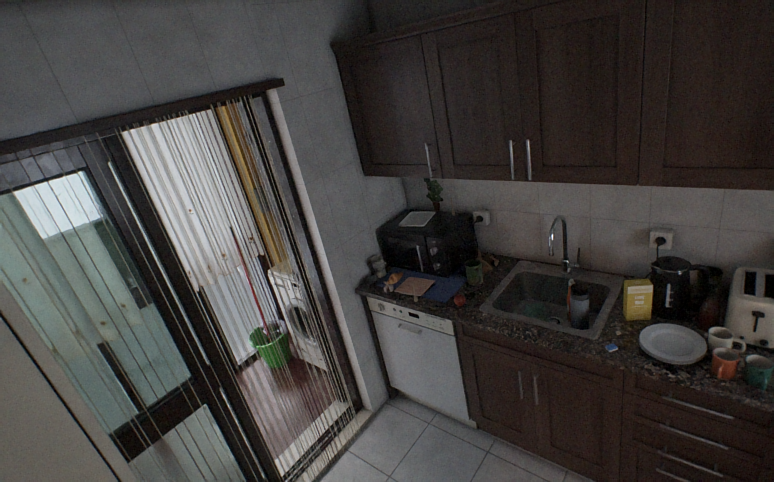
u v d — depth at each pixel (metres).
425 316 2.194
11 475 0.505
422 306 2.125
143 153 2.619
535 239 2.253
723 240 1.714
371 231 2.487
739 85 1.229
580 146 1.582
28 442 0.515
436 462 2.324
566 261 2.097
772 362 1.325
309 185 2.087
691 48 1.258
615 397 1.677
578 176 1.629
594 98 1.480
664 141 1.407
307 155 2.056
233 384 2.034
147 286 1.649
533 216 2.200
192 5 1.562
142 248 1.614
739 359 1.457
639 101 1.394
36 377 0.513
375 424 2.643
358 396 2.702
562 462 2.137
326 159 2.153
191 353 1.815
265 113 1.952
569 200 2.041
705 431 1.511
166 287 1.701
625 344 1.623
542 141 1.663
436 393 2.457
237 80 1.732
